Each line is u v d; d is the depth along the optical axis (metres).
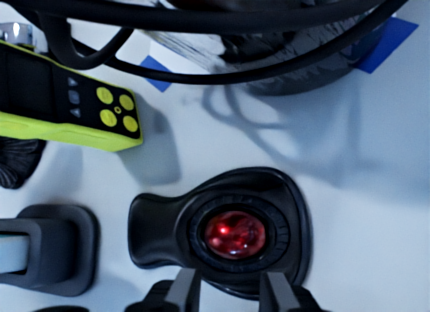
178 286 0.111
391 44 0.251
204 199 0.265
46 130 0.260
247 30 0.115
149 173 0.327
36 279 0.307
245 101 0.295
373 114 0.250
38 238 0.312
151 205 0.298
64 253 0.328
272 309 0.097
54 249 0.320
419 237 0.226
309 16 0.122
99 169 0.354
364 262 0.238
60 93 0.272
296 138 0.271
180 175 0.312
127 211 0.331
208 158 0.302
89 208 0.352
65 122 0.266
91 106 0.294
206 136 0.306
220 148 0.298
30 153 0.392
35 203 0.387
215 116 0.305
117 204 0.337
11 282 0.318
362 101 0.254
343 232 0.246
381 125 0.246
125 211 0.332
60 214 0.356
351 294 0.238
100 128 0.293
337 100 0.262
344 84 0.261
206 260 0.255
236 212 0.241
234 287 0.258
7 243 0.304
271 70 0.209
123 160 0.342
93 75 0.378
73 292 0.333
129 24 0.106
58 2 0.101
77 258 0.337
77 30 0.400
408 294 0.224
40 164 0.393
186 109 0.319
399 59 0.247
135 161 0.336
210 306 0.281
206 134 0.306
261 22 0.115
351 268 0.241
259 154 0.282
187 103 0.320
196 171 0.305
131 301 0.314
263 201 0.257
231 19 0.112
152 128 0.333
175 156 0.317
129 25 0.106
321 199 0.256
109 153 0.352
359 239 0.241
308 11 0.122
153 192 0.321
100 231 0.342
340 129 0.258
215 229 0.234
